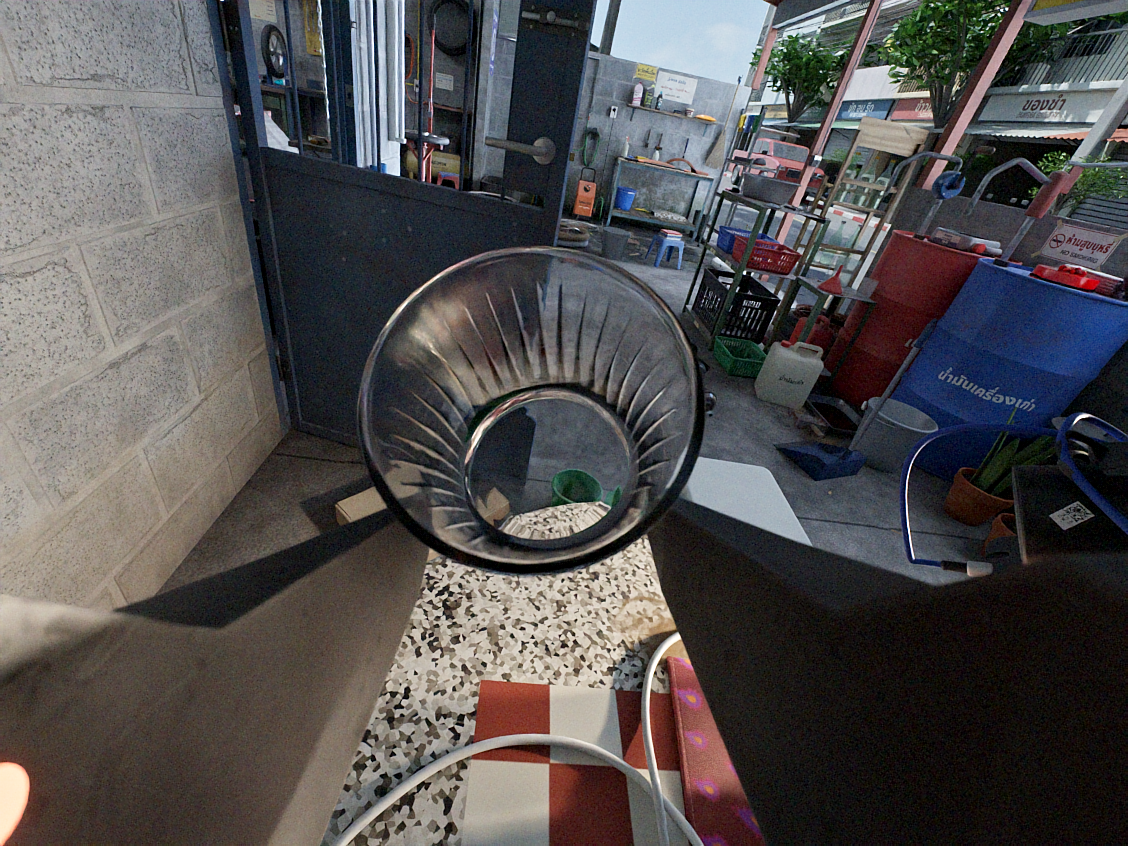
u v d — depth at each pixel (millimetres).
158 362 975
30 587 761
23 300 690
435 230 1160
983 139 12895
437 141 4780
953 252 2174
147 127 865
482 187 5663
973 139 13134
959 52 11892
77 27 711
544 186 1042
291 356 1459
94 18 735
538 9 884
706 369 2599
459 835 261
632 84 5735
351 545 67
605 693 342
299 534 1267
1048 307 1726
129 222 857
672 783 301
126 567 962
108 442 877
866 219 3402
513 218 1091
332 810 62
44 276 716
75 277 766
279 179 1184
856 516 1772
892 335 2435
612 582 427
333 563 62
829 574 54
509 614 382
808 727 50
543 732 313
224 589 53
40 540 768
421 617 366
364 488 1451
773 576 55
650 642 382
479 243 1151
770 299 2863
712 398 2199
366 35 1743
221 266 1135
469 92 5752
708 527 72
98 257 803
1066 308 1698
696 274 3383
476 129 5588
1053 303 1714
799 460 1989
